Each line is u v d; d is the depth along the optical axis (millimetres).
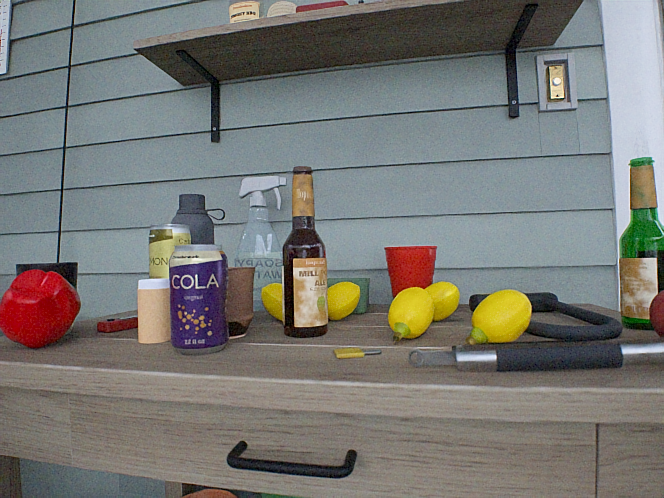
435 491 334
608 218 754
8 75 1046
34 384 378
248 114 901
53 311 440
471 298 653
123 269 957
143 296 476
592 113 762
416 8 652
